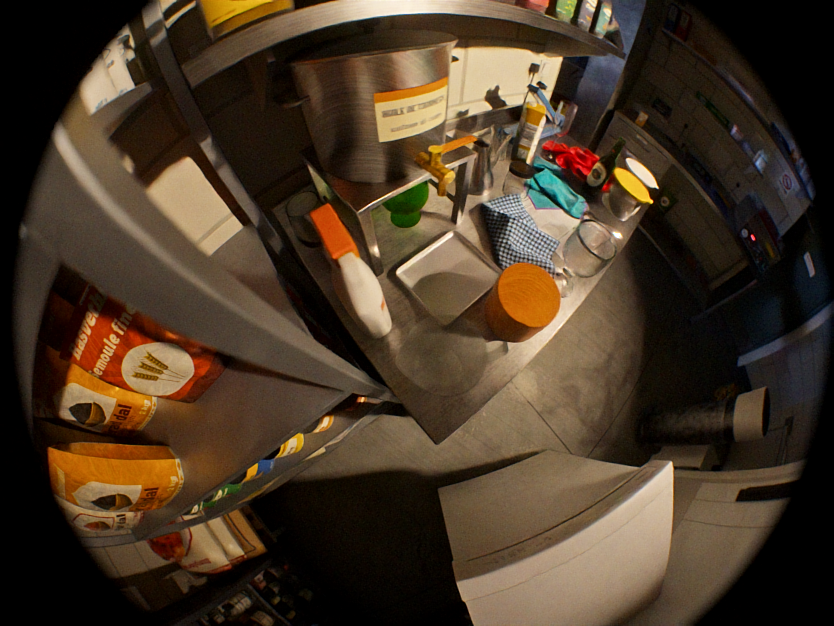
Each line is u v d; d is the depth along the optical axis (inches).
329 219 8.86
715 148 27.62
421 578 34.82
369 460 45.37
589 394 49.79
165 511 8.75
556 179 23.50
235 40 2.97
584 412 48.33
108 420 7.23
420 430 47.83
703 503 14.78
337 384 11.16
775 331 26.38
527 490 28.54
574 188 24.56
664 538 10.55
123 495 4.35
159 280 2.14
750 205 21.28
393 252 20.76
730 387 38.25
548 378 51.45
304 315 22.63
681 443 30.60
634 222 23.46
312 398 13.54
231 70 7.72
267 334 4.92
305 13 3.54
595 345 54.05
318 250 20.89
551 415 48.47
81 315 3.69
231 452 11.90
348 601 30.84
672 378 49.84
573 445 45.72
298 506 40.50
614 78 33.85
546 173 22.76
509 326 15.87
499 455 45.77
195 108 7.42
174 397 10.75
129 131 4.78
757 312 36.30
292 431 12.81
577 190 24.61
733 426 16.88
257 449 12.17
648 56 25.67
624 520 12.80
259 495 35.05
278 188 18.61
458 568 14.00
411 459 45.65
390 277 19.91
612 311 57.37
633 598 7.42
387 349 17.87
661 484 13.54
